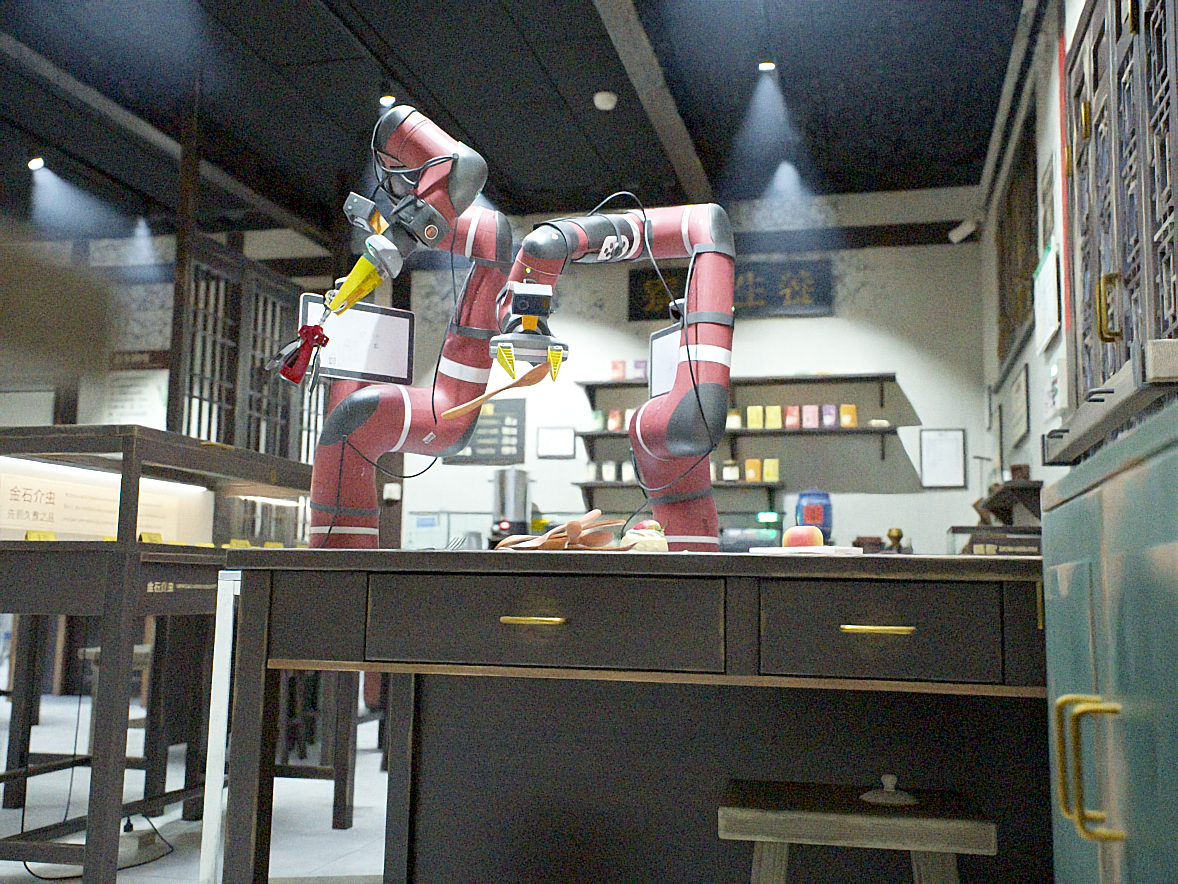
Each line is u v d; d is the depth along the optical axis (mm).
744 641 1429
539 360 2018
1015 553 3496
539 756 2022
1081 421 2811
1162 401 2396
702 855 1936
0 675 9275
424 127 1935
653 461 2450
